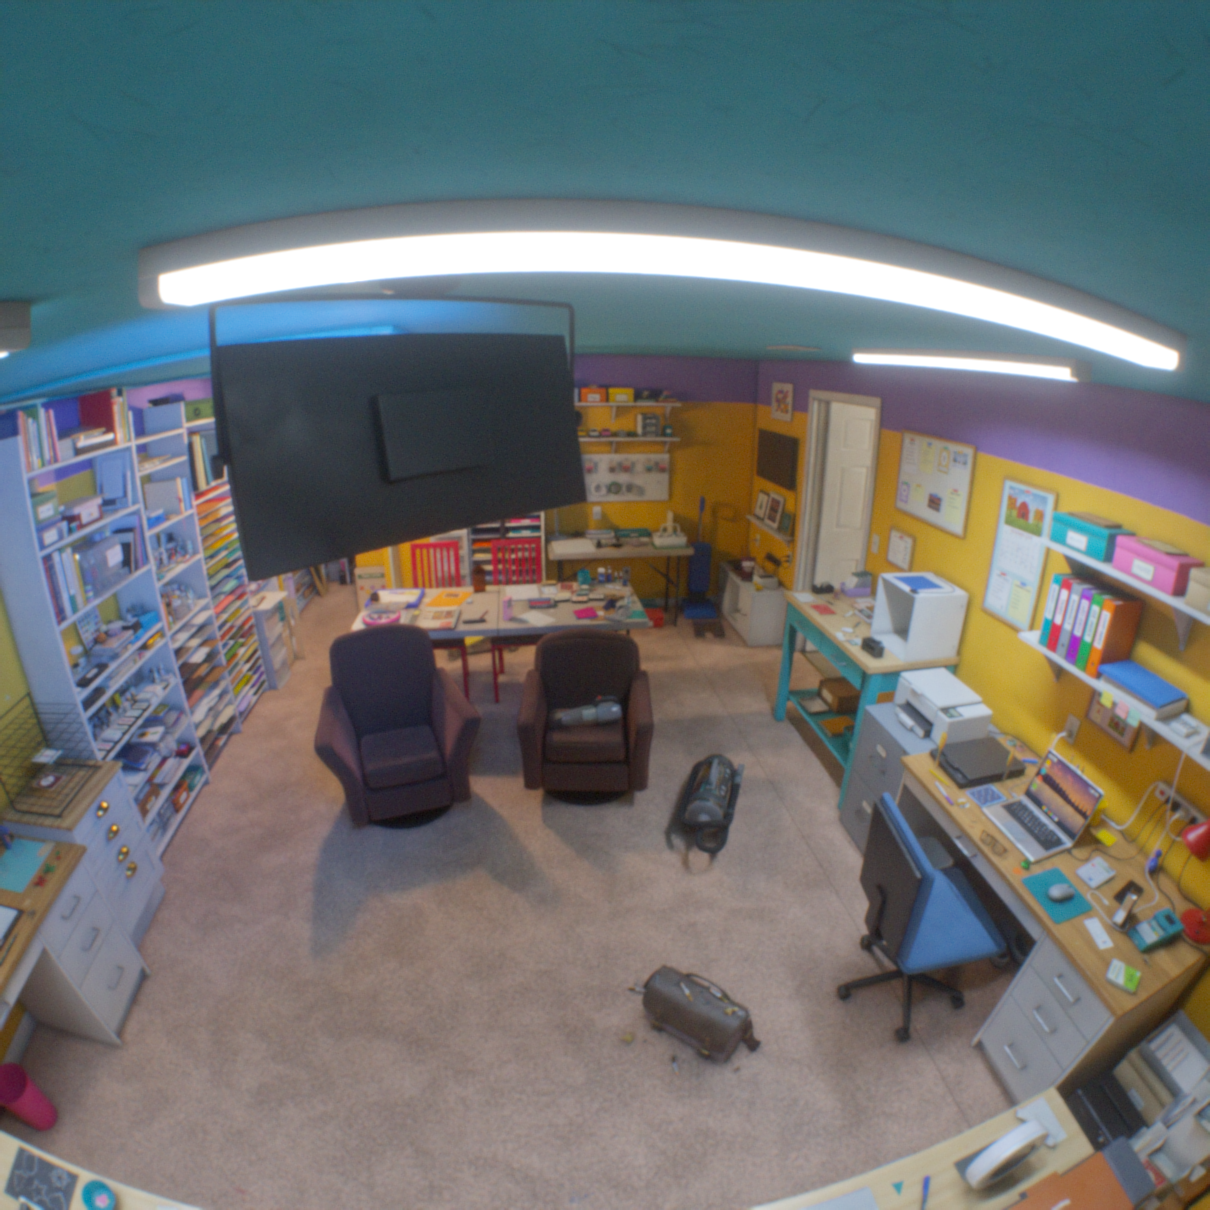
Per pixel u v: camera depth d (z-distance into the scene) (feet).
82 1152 3.566
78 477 7.954
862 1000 6.791
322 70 0.610
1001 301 1.678
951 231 1.376
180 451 10.306
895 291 1.657
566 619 12.542
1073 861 5.641
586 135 0.982
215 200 1.066
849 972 7.255
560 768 10.440
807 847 9.706
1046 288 1.663
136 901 6.899
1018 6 0.355
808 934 7.972
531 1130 5.327
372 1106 5.394
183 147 0.739
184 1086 5.011
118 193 0.837
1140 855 5.460
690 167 1.159
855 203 1.293
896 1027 6.308
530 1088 5.847
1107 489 6.266
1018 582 8.104
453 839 9.939
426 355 2.810
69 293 1.495
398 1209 4.228
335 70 0.619
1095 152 0.637
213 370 2.082
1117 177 0.693
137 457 9.560
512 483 3.251
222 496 12.559
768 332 6.143
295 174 1.024
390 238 1.408
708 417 18.040
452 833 10.079
